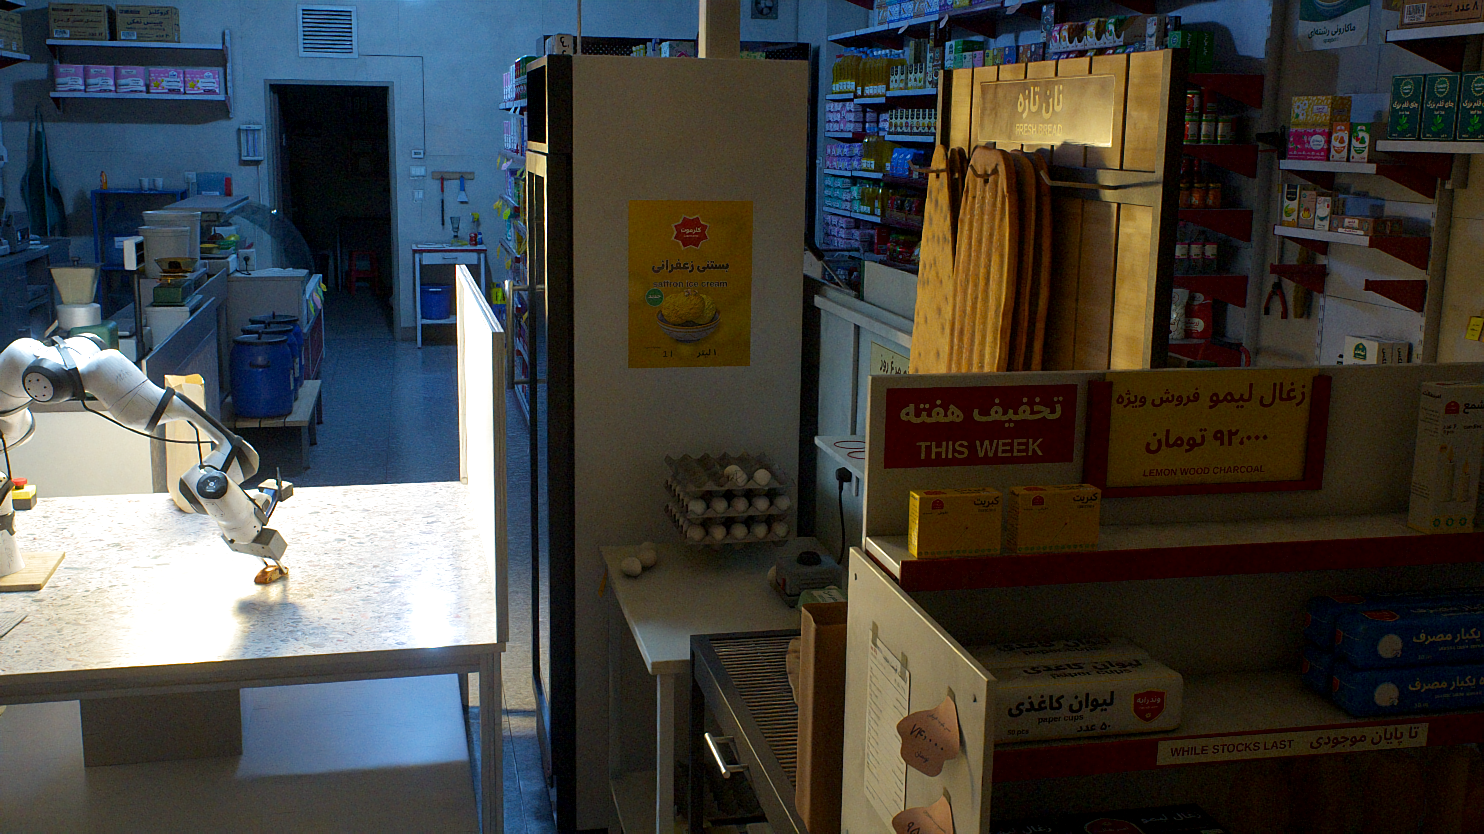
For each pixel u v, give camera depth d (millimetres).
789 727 2516
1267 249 6292
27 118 11319
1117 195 2007
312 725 3871
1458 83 4633
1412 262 5197
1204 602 1944
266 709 3971
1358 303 5603
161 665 2957
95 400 4830
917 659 1605
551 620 3620
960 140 2596
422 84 11889
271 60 11613
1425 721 1805
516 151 8966
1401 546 1833
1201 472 1898
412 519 4058
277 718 3912
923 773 1516
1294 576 1966
